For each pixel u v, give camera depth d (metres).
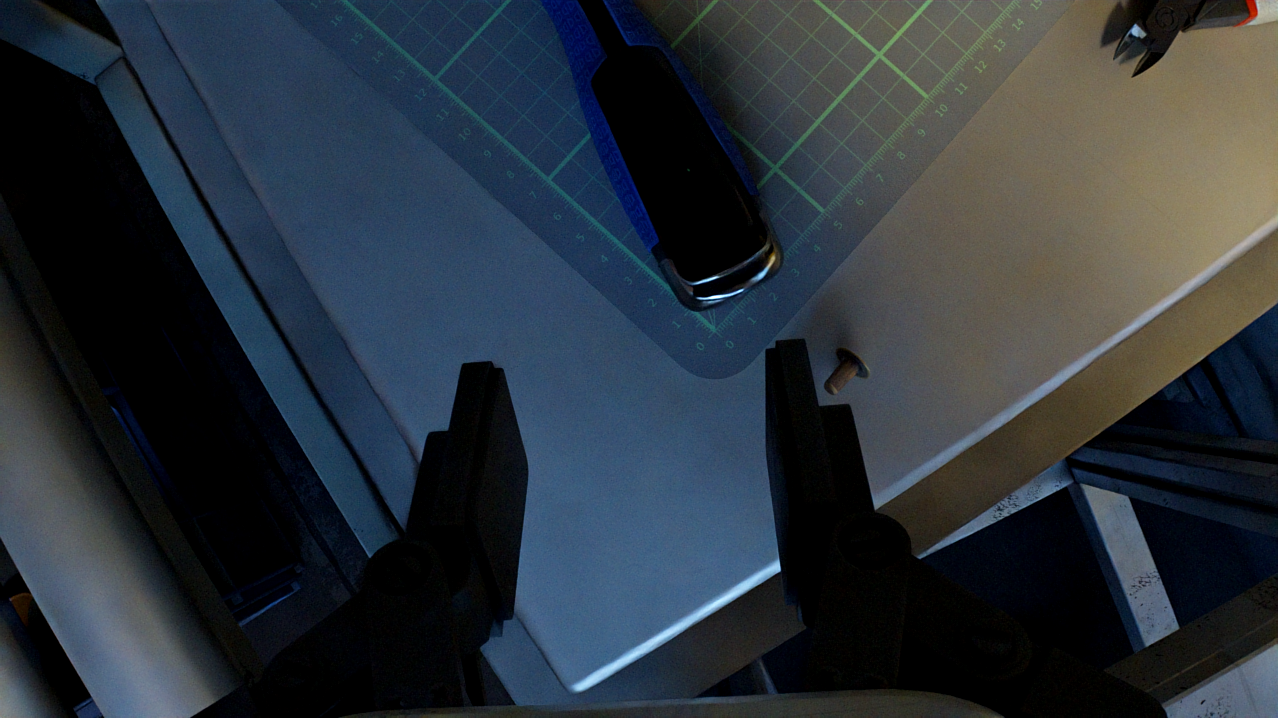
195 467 0.848
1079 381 0.378
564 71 0.288
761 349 0.284
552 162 0.288
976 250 0.283
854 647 0.121
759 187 0.285
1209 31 0.279
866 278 0.285
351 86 0.295
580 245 0.288
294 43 0.296
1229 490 0.501
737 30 0.285
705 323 0.285
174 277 0.938
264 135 0.296
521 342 0.291
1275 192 0.277
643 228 0.266
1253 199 0.278
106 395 0.773
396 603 0.134
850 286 0.285
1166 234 0.279
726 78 0.285
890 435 0.284
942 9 0.281
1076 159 0.281
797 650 0.899
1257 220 0.277
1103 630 0.881
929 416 0.284
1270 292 0.373
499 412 0.165
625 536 0.289
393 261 0.294
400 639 0.129
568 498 0.290
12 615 0.335
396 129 0.294
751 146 0.285
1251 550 0.841
